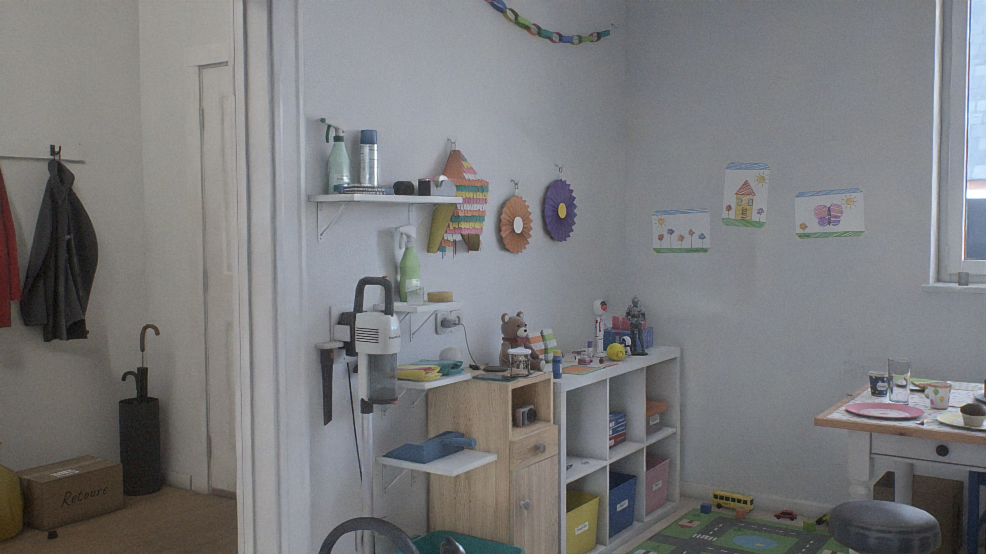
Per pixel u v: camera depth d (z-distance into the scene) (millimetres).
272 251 2799
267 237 2798
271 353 2813
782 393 4350
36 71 4393
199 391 4686
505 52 3806
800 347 4293
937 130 4024
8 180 4298
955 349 3937
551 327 4171
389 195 2942
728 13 4402
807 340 4274
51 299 4413
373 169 3061
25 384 4391
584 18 4342
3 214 4193
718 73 4443
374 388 2925
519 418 3385
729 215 4446
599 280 4537
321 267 2971
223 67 4502
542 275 4094
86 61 4602
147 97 4829
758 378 4409
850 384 4179
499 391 3242
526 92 3945
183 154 4695
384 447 3249
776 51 4287
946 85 4065
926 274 3985
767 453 4403
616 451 3957
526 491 3296
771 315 4360
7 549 3928
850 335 4169
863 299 4131
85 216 4517
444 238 3393
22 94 4341
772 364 4369
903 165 4013
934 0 3916
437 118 3445
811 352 4267
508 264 3867
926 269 3984
